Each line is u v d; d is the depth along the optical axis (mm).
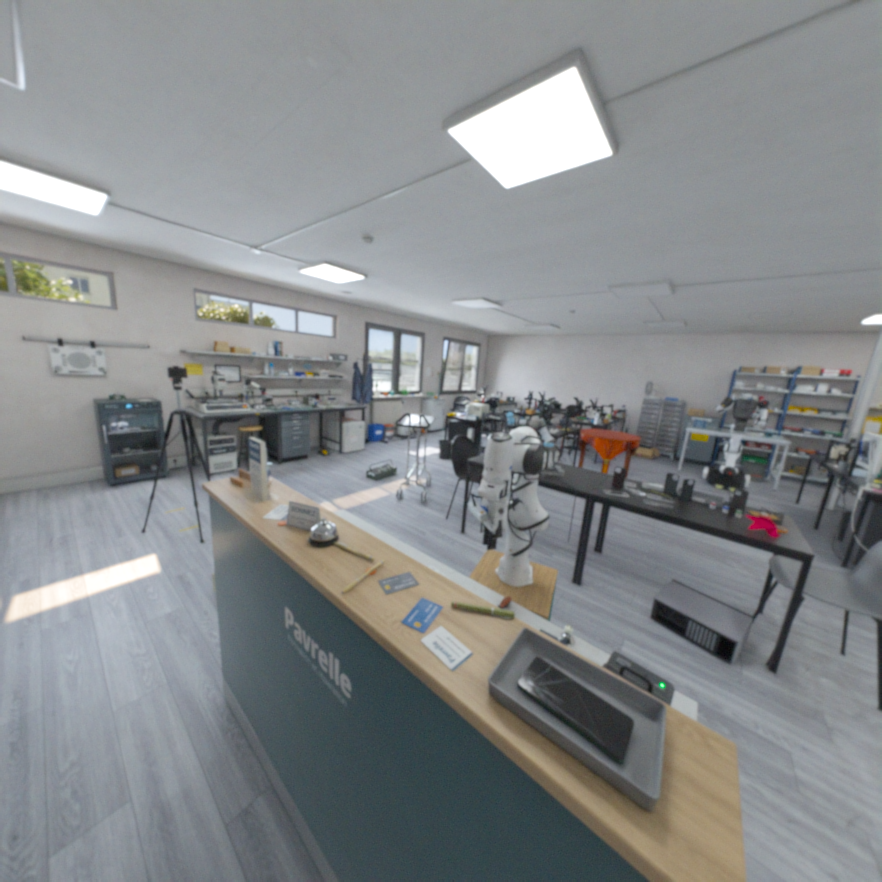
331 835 921
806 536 3659
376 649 677
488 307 5455
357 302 6007
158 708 1456
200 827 1101
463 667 570
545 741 463
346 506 3616
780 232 2263
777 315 4736
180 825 1102
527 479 1472
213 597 2138
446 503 3881
